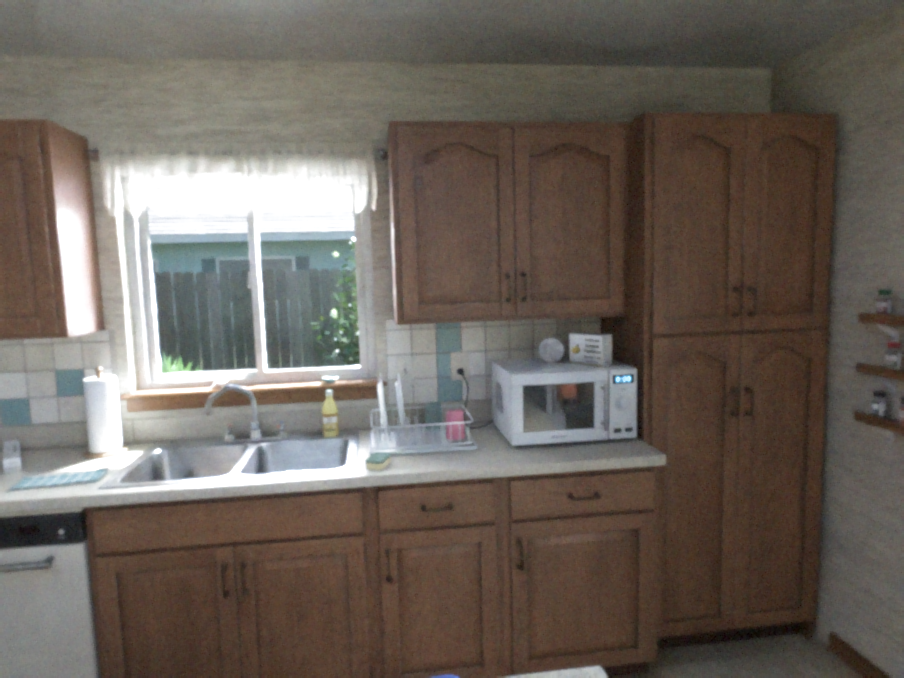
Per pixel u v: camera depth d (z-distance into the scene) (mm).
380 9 2008
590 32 2253
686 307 2300
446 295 2320
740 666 2419
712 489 2393
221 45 2280
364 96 2514
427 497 2100
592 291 2396
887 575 2220
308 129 2498
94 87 2376
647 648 2274
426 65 2534
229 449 2446
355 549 2085
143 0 1896
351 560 2087
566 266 2370
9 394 2445
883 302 2111
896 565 2179
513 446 2326
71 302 2205
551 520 2172
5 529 1924
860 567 2344
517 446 2325
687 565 2413
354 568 2092
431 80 2543
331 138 2514
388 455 2147
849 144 2311
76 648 1996
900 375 2029
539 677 1005
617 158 2351
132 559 1989
